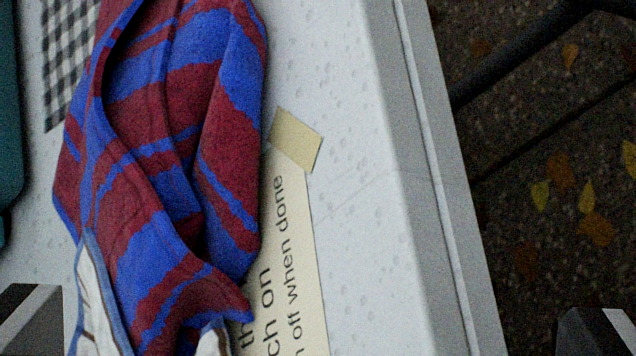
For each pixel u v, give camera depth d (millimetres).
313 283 537
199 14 586
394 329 491
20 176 782
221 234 572
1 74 807
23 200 806
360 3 537
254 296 573
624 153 1377
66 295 737
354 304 514
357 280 514
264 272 569
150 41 596
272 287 562
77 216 725
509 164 1524
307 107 558
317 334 531
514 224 1505
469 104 1595
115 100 590
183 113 574
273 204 569
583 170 1426
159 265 556
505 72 1016
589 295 1397
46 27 804
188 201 572
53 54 790
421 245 494
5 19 827
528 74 1516
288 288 552
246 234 566
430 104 535
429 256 494
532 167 1492
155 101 572
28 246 791
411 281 487
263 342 563
